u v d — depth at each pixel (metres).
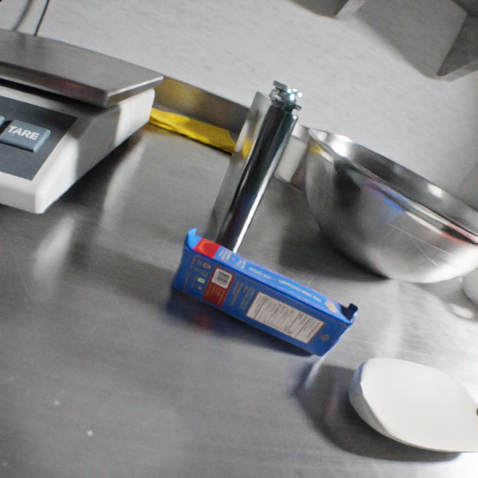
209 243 0.180
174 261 0.211
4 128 0.178
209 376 0.148
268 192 0.405
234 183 0.245
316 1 0.518
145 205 0.259
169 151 0.392
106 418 0.114
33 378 0.114
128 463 0.104
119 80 0.258
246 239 0.276
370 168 0.422
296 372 0.171
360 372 0.166
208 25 0.539
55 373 0.120
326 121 0.651
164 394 0.132
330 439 0.142
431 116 0.644
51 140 0.186
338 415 0.156
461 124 0.653
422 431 0.148
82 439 0.104
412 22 0.534
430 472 0.143
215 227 0.273
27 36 0.328
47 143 0.184
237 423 0.133
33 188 0.168
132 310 0.164
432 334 0.262
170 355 0.150
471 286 0.363
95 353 0.135
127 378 0.132
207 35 0.550
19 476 0.085
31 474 0.087
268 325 0.180
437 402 0.174
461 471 0.148
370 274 0.315
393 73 0.593
